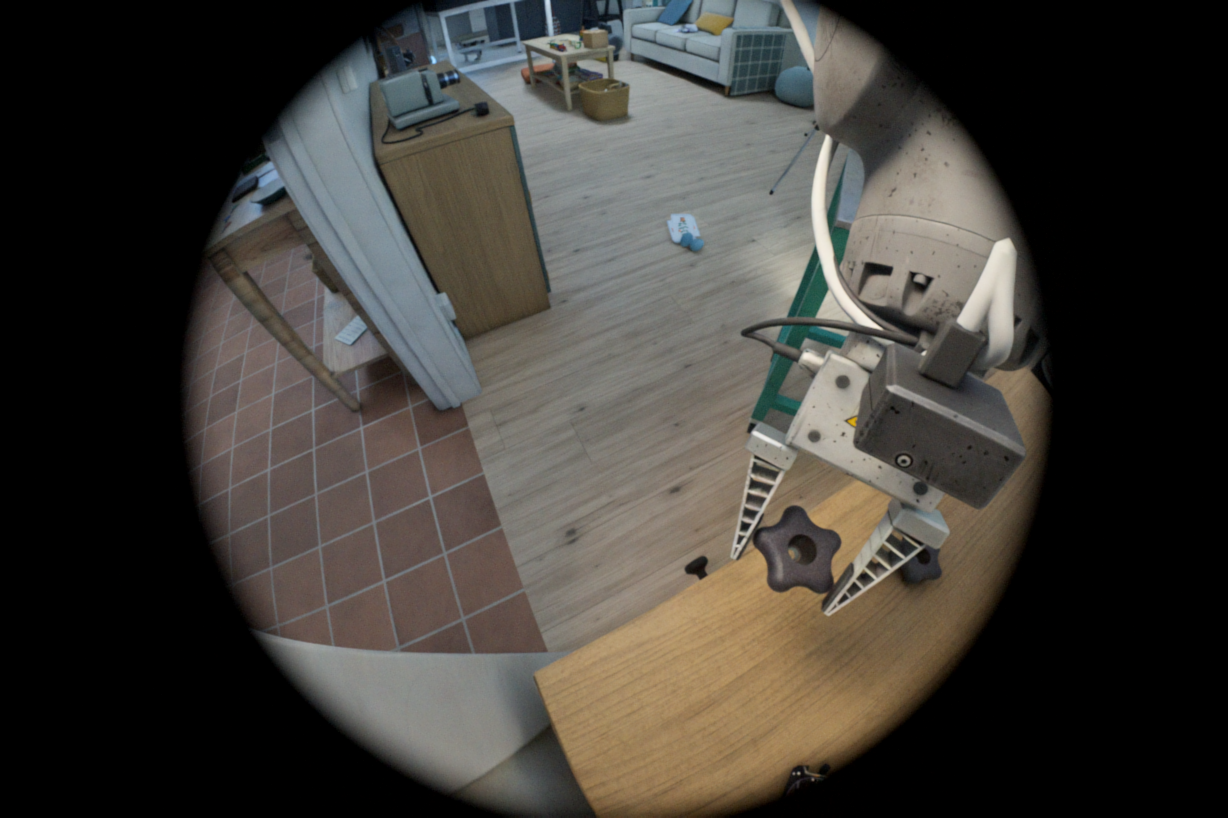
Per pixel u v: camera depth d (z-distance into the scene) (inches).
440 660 9.26
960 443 3.53
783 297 65.79
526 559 42.67
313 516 46.12
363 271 35.13
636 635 13.21
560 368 58.69
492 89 153.15
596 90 122.82
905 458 3.91
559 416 53.62
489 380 57.95
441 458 50.57
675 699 11.95
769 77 129.44
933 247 4.90
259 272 81.34
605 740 11.31
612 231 79.73
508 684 13.01
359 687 5.78
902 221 5.25
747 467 47.93
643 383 56.31
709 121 116.22
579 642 37.56
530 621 38.87
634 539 43.49
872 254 5.80
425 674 8.20
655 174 94.36
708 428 51.44
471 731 8.66
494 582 41.29
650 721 11.60
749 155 100.03
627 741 11.27
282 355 63.83
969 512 14.81
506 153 44.80
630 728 11.50
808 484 46.18
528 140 112.56
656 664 12.63
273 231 33.86
